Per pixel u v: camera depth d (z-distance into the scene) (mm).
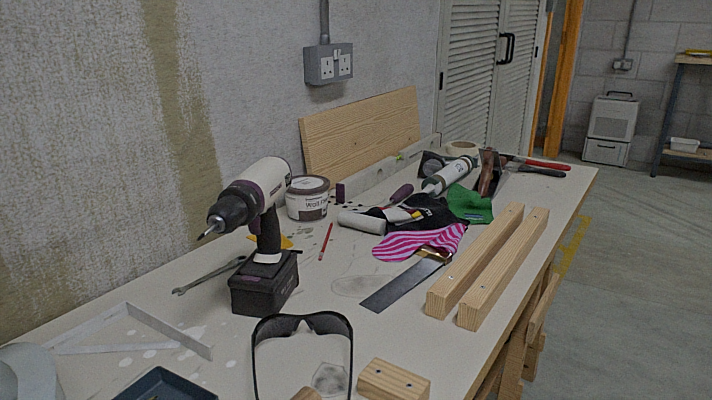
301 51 1110
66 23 676
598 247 2629
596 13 3865
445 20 1717
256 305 732
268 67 1033
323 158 1218
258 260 760
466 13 1893
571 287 2262
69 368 642
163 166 867
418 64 1618
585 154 4013
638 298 2171
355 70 1312
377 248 948
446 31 1745
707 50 3516
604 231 2813
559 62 3874
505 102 2609
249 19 958
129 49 764
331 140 1240
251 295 727
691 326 1977
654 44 3715
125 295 805
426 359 655
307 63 1116
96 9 706
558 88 3946
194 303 782
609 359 1800
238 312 747
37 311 733
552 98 3999
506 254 837
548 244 964
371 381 577
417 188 1261
